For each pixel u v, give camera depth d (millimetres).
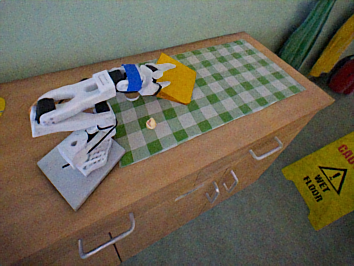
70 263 527
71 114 344
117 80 389
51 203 397
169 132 537
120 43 740
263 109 628
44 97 351
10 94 598
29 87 625
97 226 449
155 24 759
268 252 965
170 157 488
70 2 581
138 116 570
